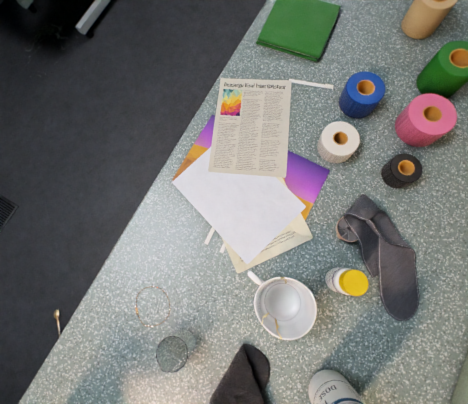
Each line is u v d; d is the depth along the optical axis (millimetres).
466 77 472
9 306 1420
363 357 444
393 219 491
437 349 438
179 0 1808
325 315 464
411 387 429
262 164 532
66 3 1889
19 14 1901
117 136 1603
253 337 465
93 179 1551
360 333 453
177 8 1793
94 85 1704
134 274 508
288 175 524
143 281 503
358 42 584
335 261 483
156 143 1570
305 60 584
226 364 459
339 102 549
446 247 472
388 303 457
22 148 1641
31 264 1464
